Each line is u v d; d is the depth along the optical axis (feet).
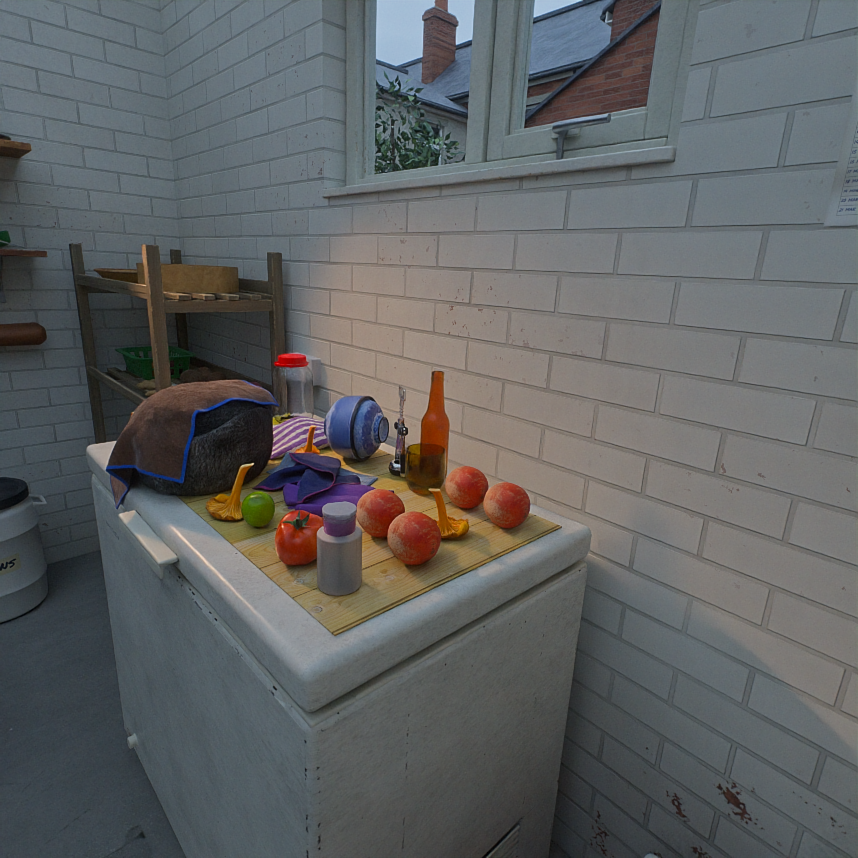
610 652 3.595
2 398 6.901
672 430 3.057
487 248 3.802
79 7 6.524
